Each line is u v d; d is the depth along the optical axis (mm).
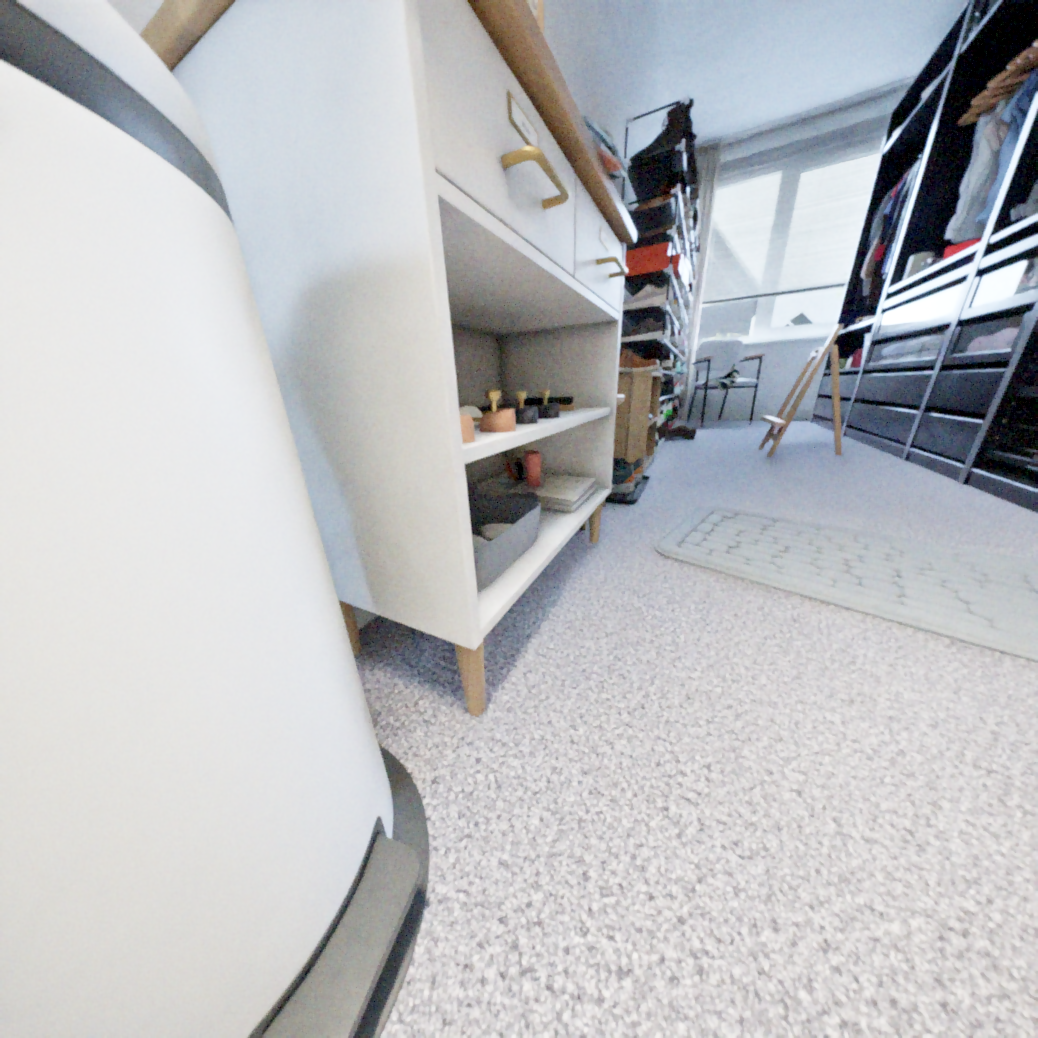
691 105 1595
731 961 277
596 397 909
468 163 294
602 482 981
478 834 364
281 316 371
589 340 870
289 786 211
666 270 1786
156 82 143
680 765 421
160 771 151
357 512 428
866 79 2635
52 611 119
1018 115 1624
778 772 409
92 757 133
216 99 314
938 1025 246
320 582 250
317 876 237
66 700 125
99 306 122
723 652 593
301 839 222
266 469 195
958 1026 246
